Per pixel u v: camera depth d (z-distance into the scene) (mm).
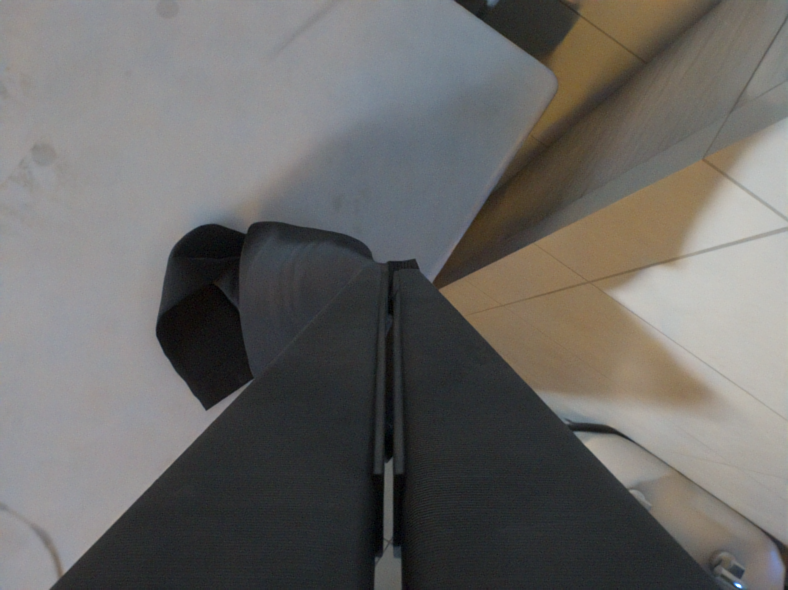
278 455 79
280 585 62
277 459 78
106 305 382
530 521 69
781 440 535
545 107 438
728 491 816
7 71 389
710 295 385
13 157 384
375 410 88
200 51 407
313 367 96
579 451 80
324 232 290
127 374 379
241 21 412
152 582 62
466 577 63
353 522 70
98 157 391
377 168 414
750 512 849
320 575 63
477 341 103
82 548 365
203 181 398
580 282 490
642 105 435
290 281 233
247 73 409
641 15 467
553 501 72
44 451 368
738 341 418
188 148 399
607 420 871
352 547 67
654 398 646
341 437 82
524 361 853
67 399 373
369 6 425
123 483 372
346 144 413
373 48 422
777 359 407
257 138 405
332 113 414
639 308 467
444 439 81
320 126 412
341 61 418
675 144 324
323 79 415
